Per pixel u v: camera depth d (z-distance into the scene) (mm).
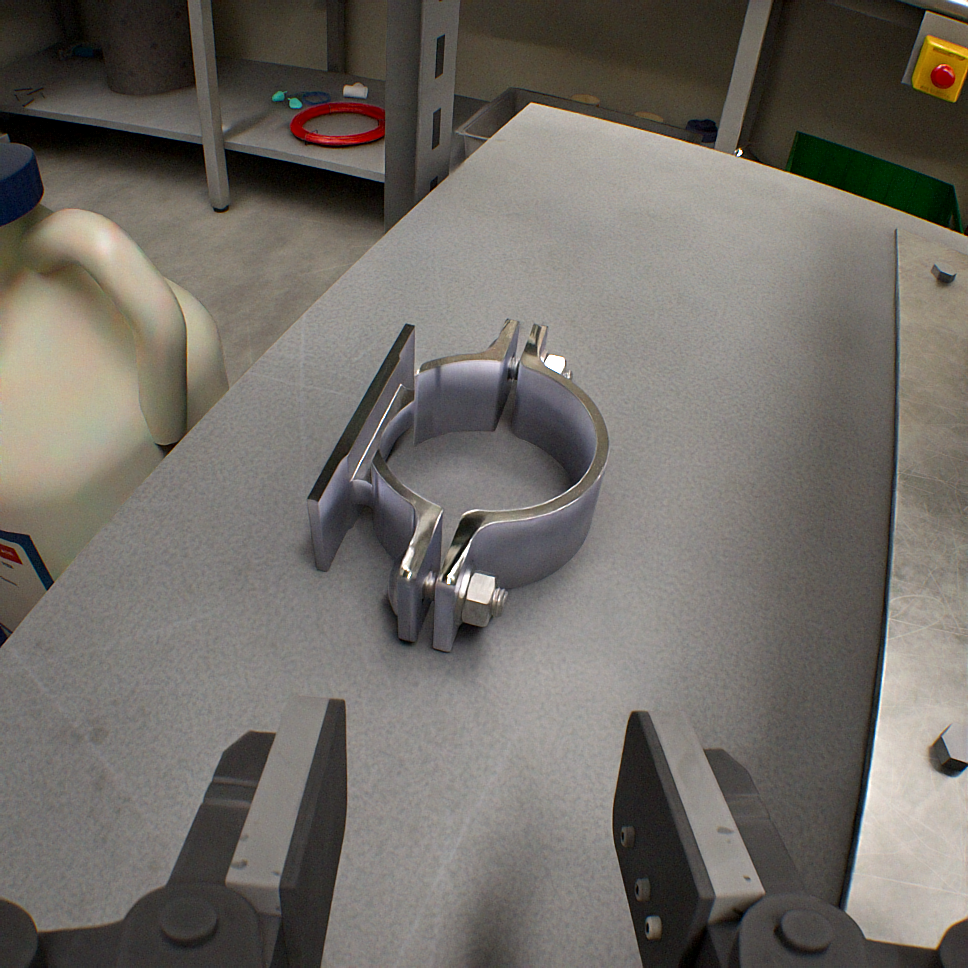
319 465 255
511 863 176
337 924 163
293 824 76
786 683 214
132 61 2066
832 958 60
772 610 231
